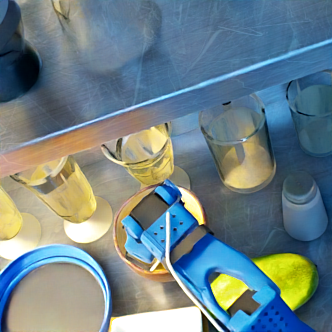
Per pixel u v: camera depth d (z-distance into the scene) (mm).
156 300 881
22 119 562
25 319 911
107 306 857
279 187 917
